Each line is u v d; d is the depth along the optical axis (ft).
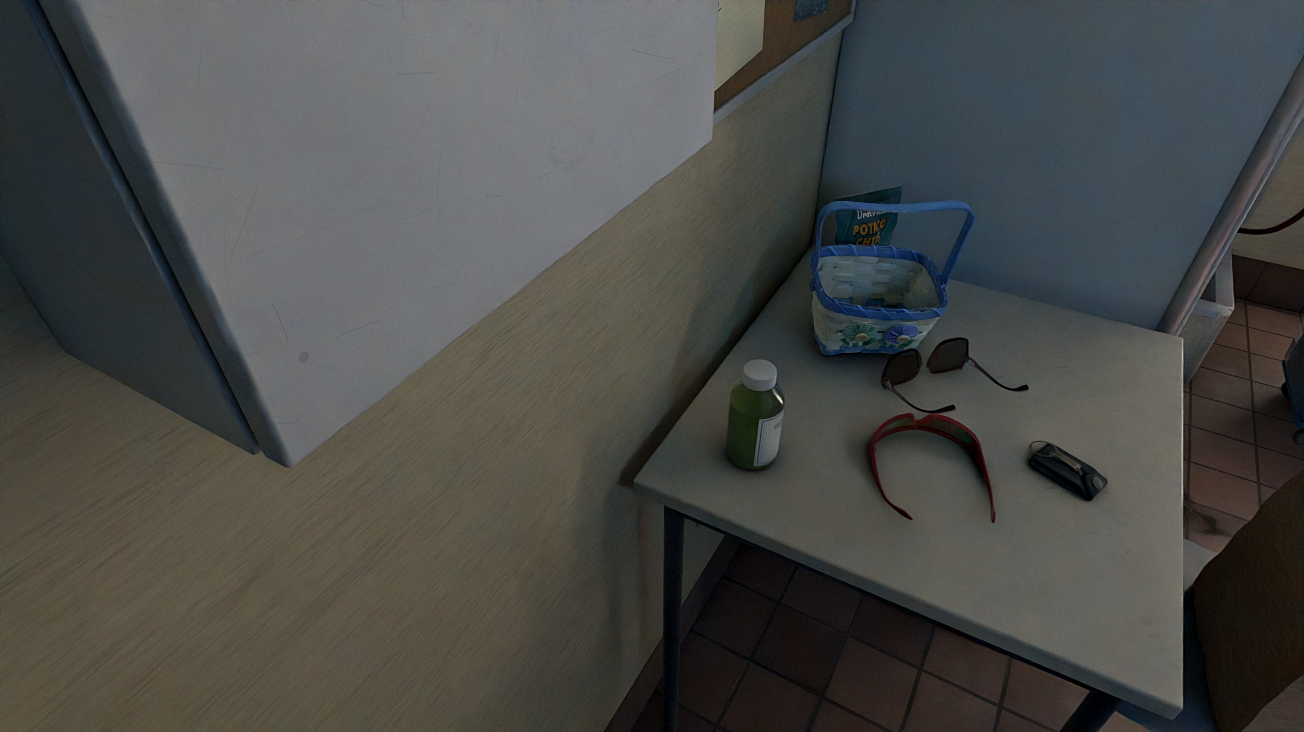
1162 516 2.837
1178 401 3.342
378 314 0.951
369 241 0.899
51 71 0.633
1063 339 3.702
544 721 3.284
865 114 4.014
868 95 3.949
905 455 3.091
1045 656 2.419
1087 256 3.850
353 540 1.790
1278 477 6.206
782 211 3.942
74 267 0.874
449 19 0.898
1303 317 7.970
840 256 3.649
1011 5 3.398
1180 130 3.343
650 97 1.376
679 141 1.537
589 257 2.338
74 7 0.571
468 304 1.104
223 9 0.666
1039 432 3.193
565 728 3.555
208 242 0.723
